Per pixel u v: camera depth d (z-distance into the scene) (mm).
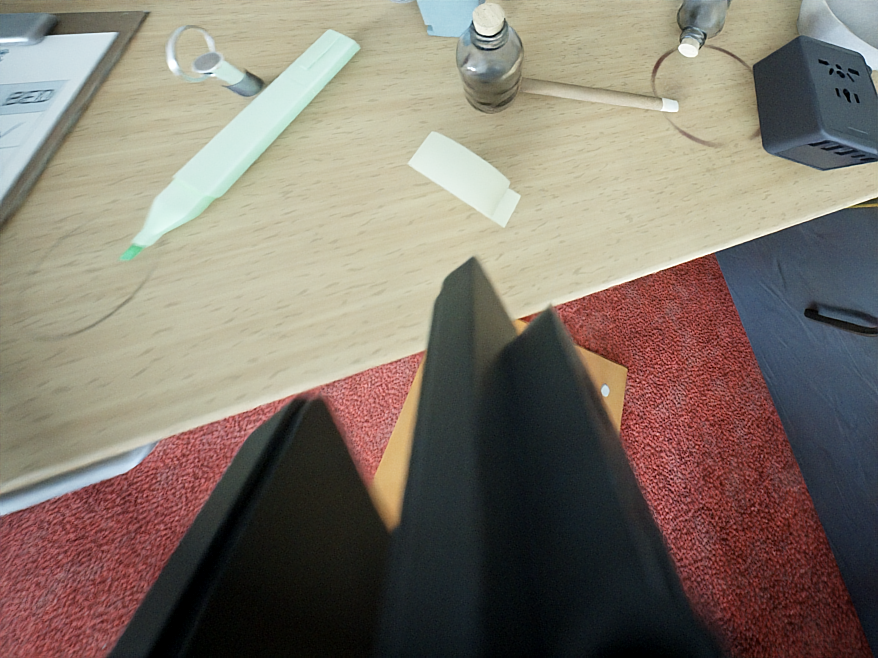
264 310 154
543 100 236
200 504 583
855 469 594
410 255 174
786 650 591
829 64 227
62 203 165
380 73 229
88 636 504
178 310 150
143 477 589
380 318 159
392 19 255
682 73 268
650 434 715
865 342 557
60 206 164
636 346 795
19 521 548
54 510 558
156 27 223
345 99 215
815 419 664
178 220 160
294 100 197
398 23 254
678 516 658
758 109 257
